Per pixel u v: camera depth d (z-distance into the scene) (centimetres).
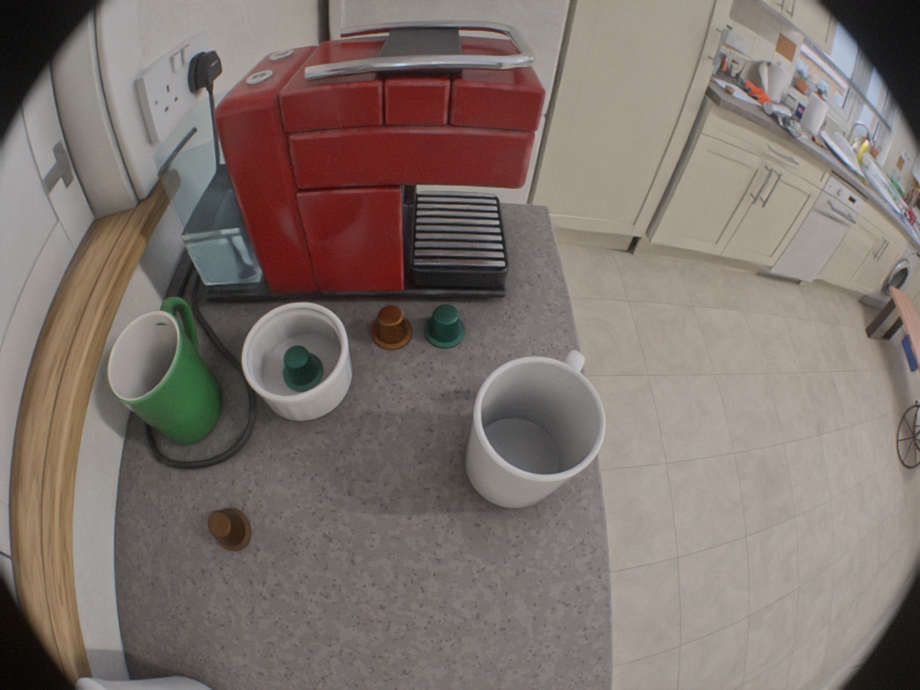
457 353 38.7
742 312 167.4
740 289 175.0
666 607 104.3
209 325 38.3
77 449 20.8
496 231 40.7
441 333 37.9
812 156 100.5
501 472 24.9
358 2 71.6
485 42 27.2
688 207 142.1
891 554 96.3
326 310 34.4
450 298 41.7
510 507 31.4
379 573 28.8
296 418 33.5
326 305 40.3
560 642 26.6
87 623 16.2
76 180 24.4
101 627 18.1
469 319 40.6
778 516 118.8
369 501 31.6
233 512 29.5
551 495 32.8
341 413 35.1
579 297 161.2
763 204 128.8
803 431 137.9
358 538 30.0
